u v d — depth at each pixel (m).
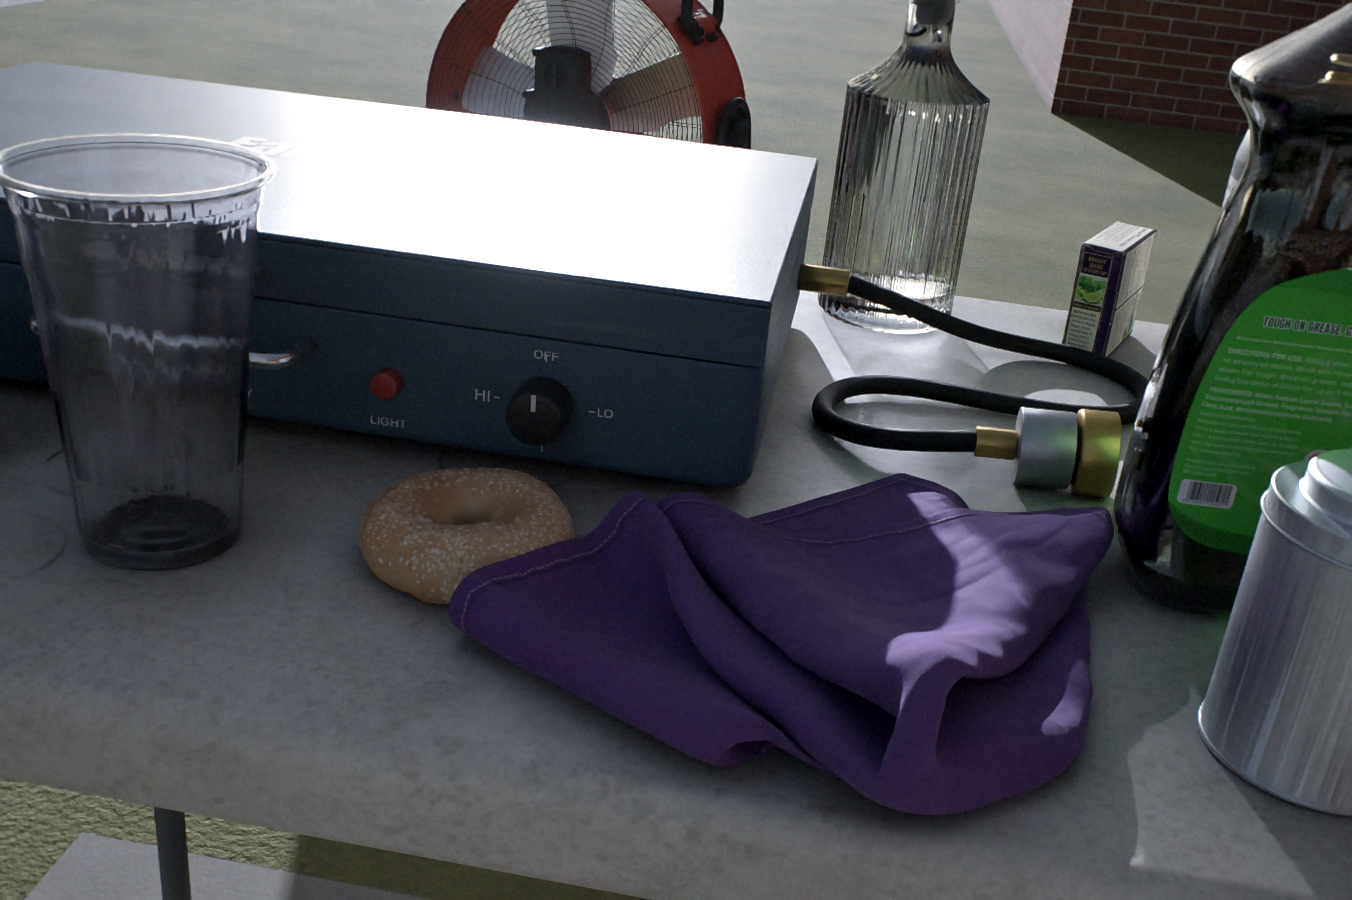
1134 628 0.545
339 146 0.753
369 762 0.431
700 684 0.453
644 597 0.528
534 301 0.582
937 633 0.466
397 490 0.538
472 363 0.599
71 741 0.445
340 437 0.639
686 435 0.597
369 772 0.432
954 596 0.522
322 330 0.603
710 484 0.606
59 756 0.448
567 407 0.589
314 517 0.565
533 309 0.584
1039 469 0.643
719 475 0.602
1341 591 0.418
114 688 0.446
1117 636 0.538
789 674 0.460
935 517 0.598
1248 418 0.525
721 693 0.451
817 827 0.418
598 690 0.446
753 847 0.420
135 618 0.484
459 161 0.746
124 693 0.444
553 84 2.693
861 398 0.749
